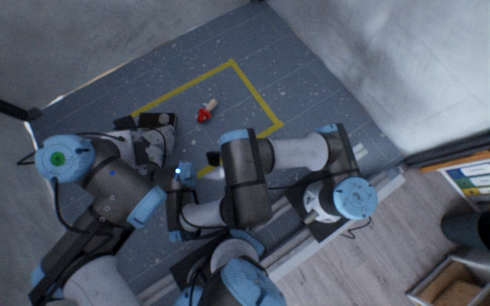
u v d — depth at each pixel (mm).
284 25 865
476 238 1084
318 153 445
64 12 566
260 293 185
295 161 428
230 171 371
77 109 758
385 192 678
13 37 543
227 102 765
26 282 459
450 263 1226
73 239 254
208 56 821
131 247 629
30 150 691
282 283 1246
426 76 504
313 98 770
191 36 849
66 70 702
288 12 830
